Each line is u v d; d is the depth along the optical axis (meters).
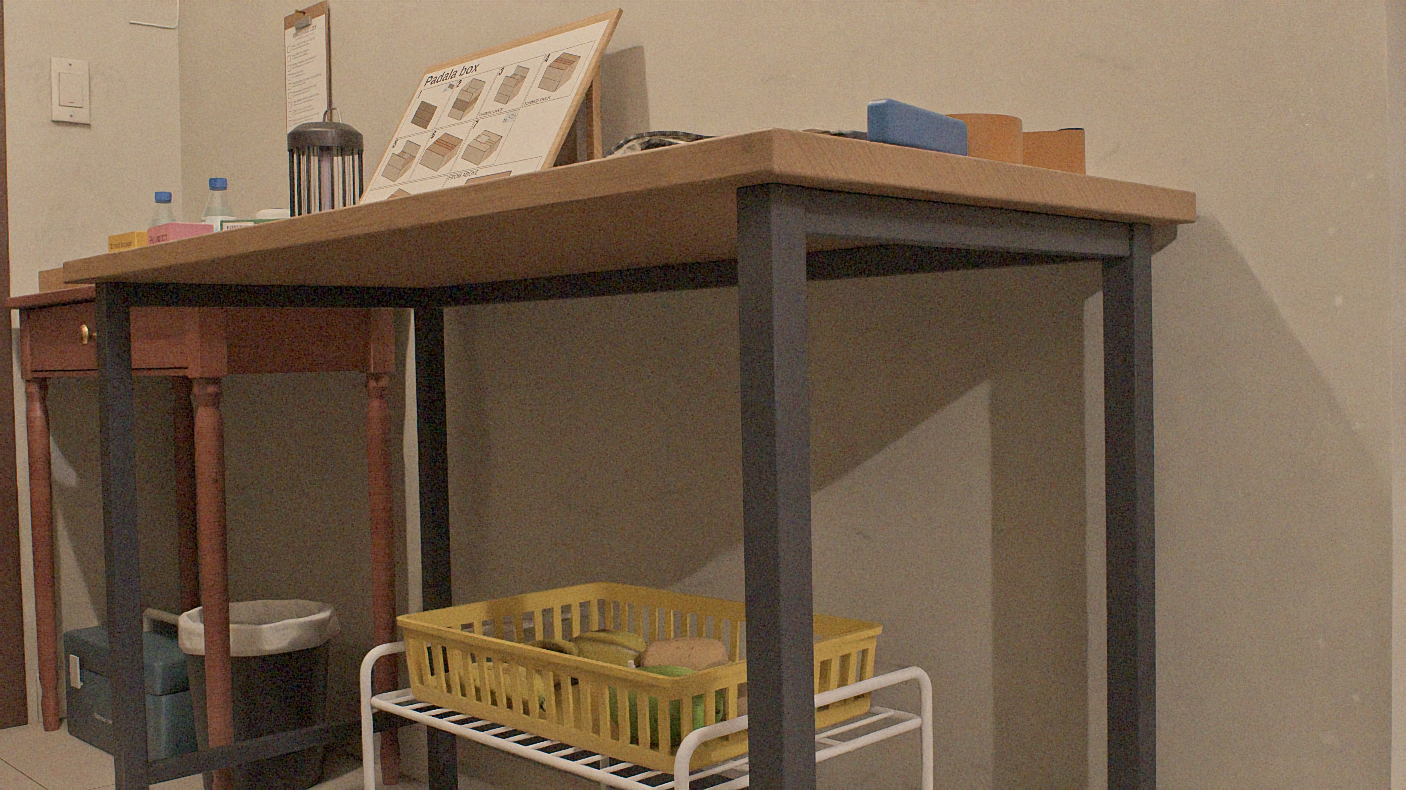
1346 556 1.108
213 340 1.898
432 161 1.824
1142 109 1.225
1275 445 1.149
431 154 1.837
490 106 1.789
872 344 1.460
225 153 2.565
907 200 0.942
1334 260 1.107
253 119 2.477
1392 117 1.080
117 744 1.660
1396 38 1.088
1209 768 1.200
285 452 2.429
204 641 1.916
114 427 1.643
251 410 2.521
